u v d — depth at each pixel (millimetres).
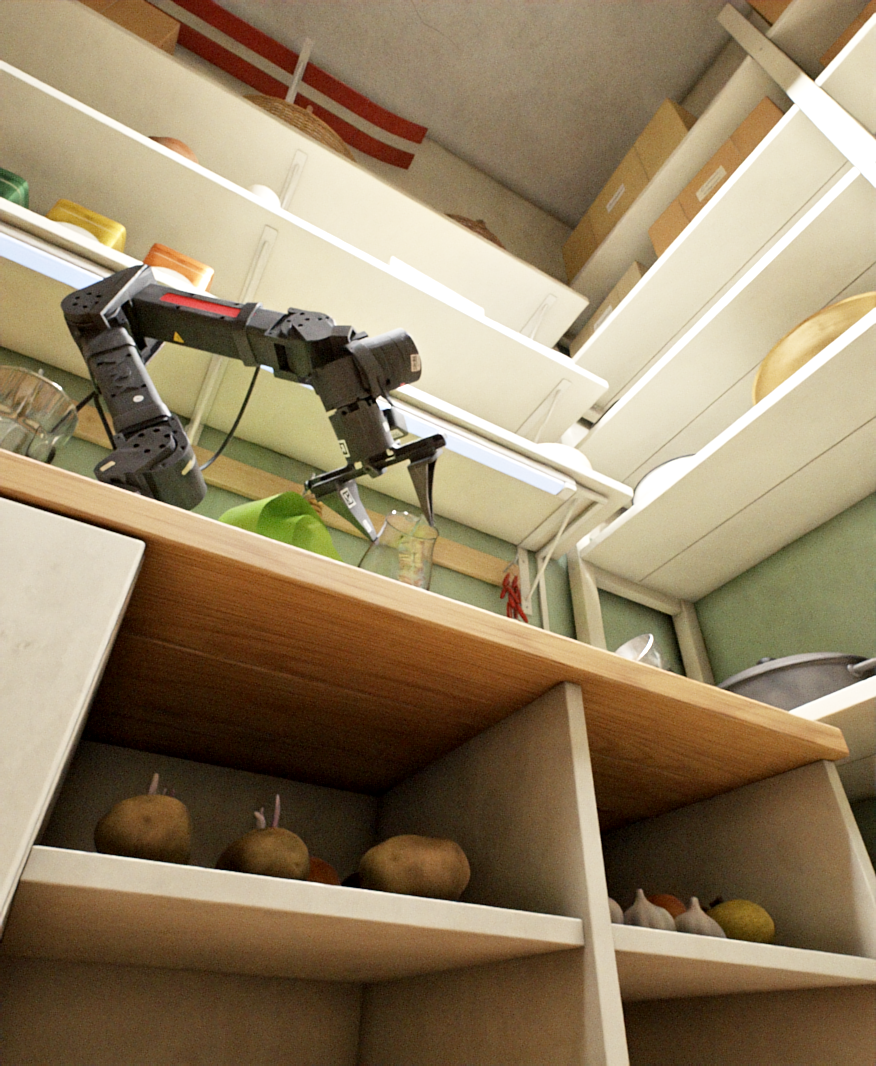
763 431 1111
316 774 845
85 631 407
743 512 1273
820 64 1471
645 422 1491
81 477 464
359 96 1933
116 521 458
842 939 683
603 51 2290
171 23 1446
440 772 776
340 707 683
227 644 584
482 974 586
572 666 608
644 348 1688
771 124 1380
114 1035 640
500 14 2214
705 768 797
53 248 890
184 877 387
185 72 1336
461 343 1407
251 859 451
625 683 631
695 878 858
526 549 1405
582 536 1373
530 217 2588
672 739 729
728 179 1444
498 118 2459
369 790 890
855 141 1094
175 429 606
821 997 682
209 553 482
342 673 623
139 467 561
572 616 1367
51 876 356
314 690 653
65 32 1288
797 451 1145
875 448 1135
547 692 641
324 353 712
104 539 447
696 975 621
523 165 2586
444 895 489
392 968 634
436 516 1328
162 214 1204
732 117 1556
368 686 643
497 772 671
